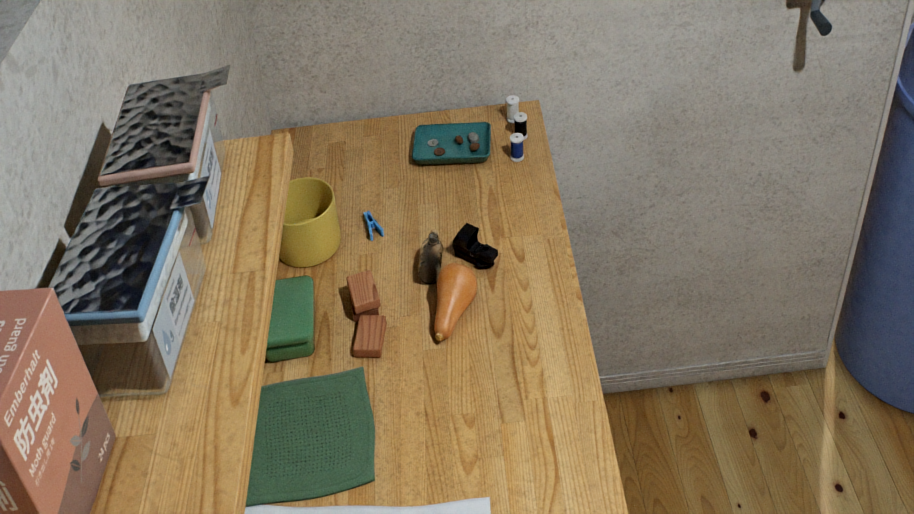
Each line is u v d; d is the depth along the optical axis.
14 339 0.569
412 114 1.864
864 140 2.003
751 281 2.230
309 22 1.757
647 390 2.420
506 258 1.522
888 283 2.165
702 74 1.880
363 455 1.245
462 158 1.705
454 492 1.196
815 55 1.869
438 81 1.851
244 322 0.773
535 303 1.440
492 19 1.779
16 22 0.790
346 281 1.513
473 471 1.218
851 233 2.160
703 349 2.359
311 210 1.623
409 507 1.184
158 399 0.717
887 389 2.296
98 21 0.959
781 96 1.923
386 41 1.792
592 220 2.087
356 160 1.762
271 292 0.822
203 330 0.770
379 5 1.746
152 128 0.839
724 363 2.389
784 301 2.278
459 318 1.429
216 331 0.768
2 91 0.734
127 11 1.053
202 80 0.895
